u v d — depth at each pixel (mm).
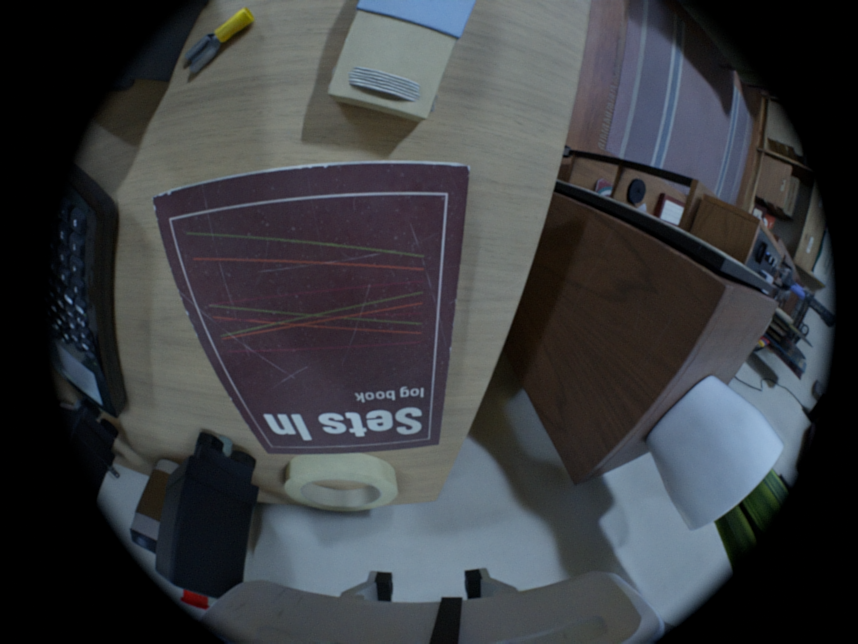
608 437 249
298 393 136
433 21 60
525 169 111
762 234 303
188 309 96
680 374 186
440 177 94
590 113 810
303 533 240
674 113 821
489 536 279
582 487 347
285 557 207
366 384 141
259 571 180
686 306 177
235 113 73
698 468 167
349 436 164
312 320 114
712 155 965
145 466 179
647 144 900
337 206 92
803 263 742
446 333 133
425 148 99
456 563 244
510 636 58
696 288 167
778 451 107
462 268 132
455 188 97
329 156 93
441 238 107
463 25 62
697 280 166
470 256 130
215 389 140
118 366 111
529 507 318
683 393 220
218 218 82
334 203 91
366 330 123
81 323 67
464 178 96
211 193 76
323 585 192
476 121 97
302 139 87
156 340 112
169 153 70
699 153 951
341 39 69
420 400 157
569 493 338
